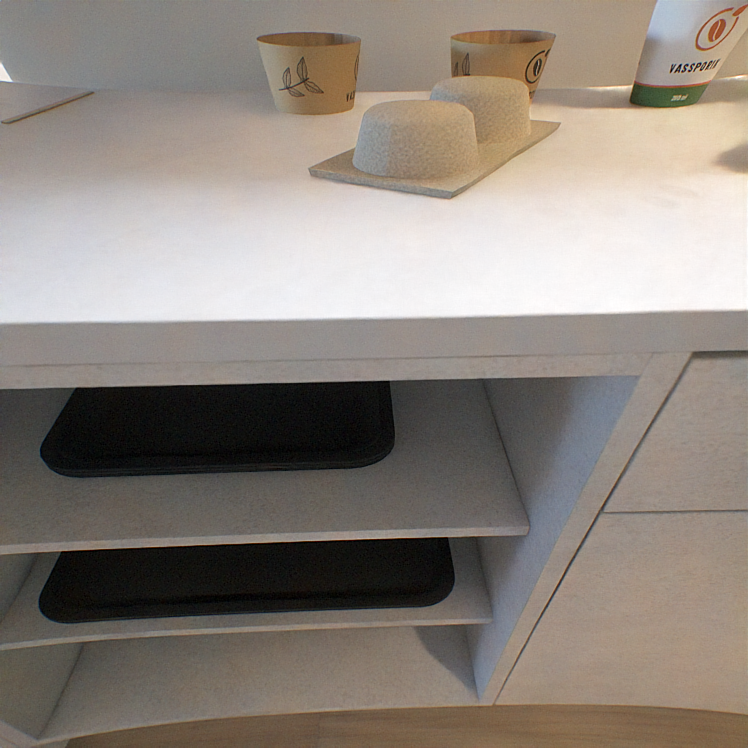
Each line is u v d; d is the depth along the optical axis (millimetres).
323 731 865
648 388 300
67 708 782
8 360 268
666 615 554
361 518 500
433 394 637
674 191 381
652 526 418
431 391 641
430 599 647
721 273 289
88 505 513
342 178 398
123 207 359
